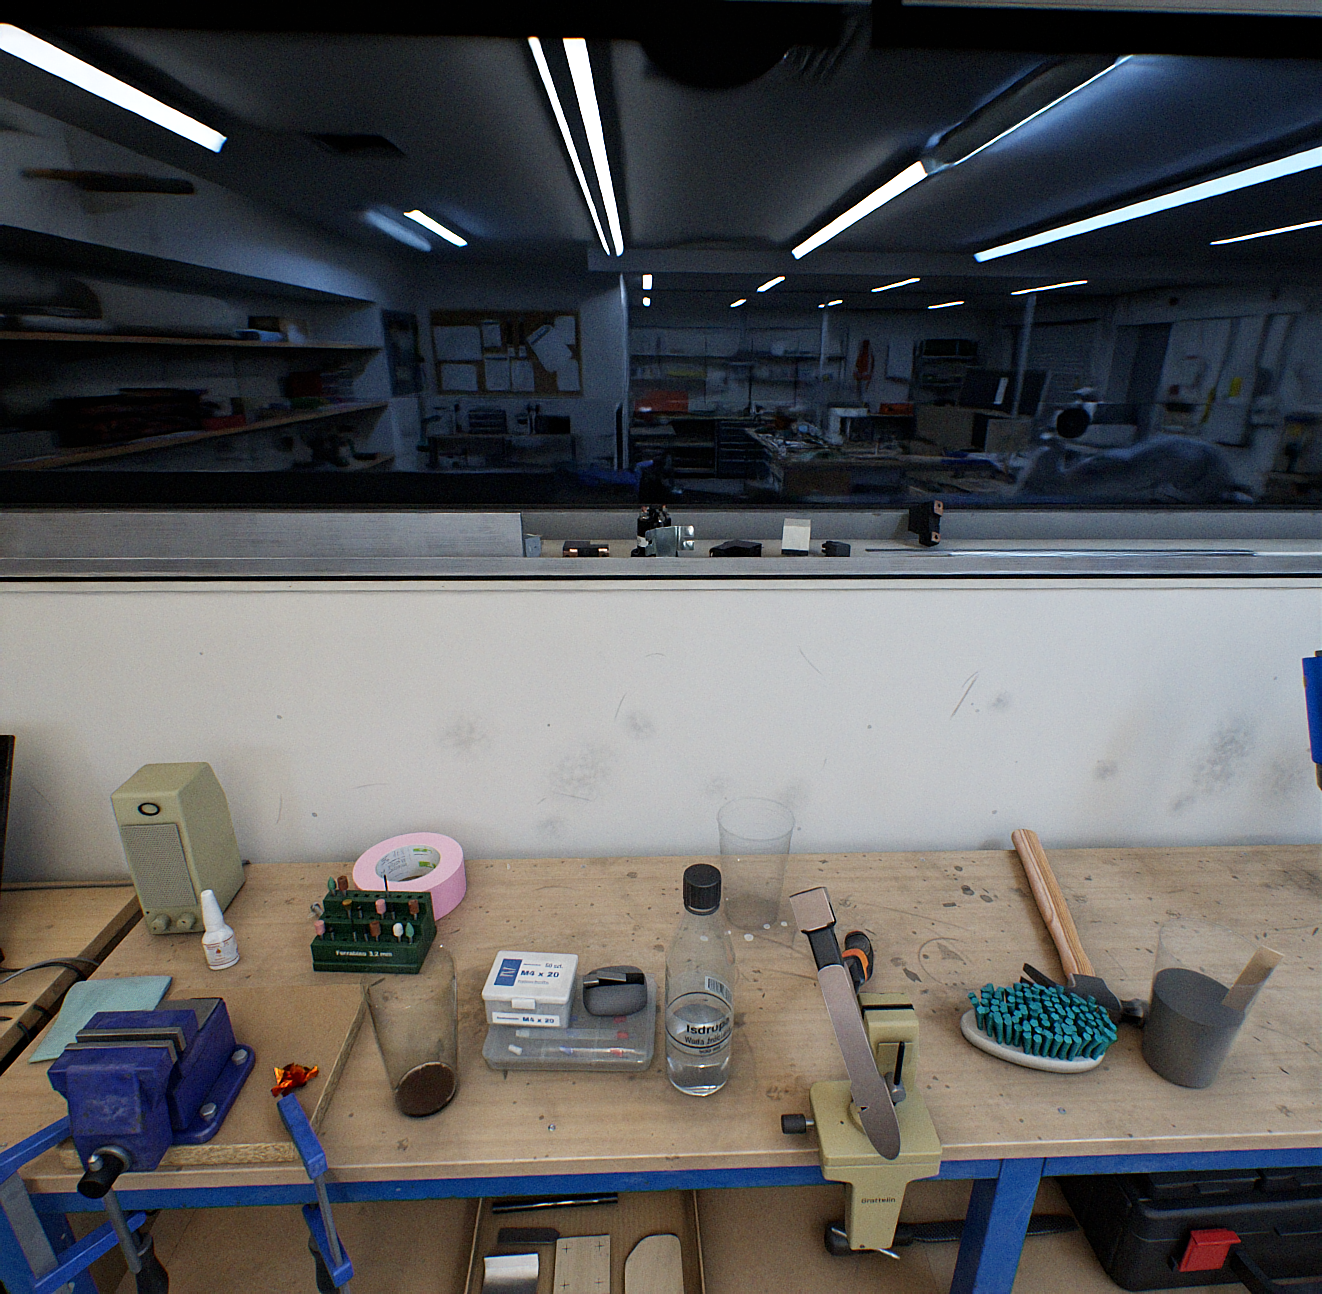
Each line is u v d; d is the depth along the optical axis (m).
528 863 1.047
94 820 1.064
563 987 0.749
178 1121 0.642
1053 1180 0.979
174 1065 0.638
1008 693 1.053
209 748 1.032
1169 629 1.028
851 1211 0.669
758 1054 0.763
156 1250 0.894
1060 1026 0.741
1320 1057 0.766
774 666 1.023
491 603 0.975
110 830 1.071
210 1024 0.683
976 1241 0.761
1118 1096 0.723
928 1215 0.938
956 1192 0.964
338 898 0.882
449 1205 0.944
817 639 1.012
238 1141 0.651
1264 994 0.842
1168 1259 0.839
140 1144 0.597
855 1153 0.644
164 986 0.827
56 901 1.020
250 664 0.991
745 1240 0.910
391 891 0.894
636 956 0.887
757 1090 0.726
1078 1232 0.921
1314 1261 0.863
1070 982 0.828
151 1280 0.730
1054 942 0.898
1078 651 1.034
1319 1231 0.826
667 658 1.013
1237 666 1.053
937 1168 0.651
